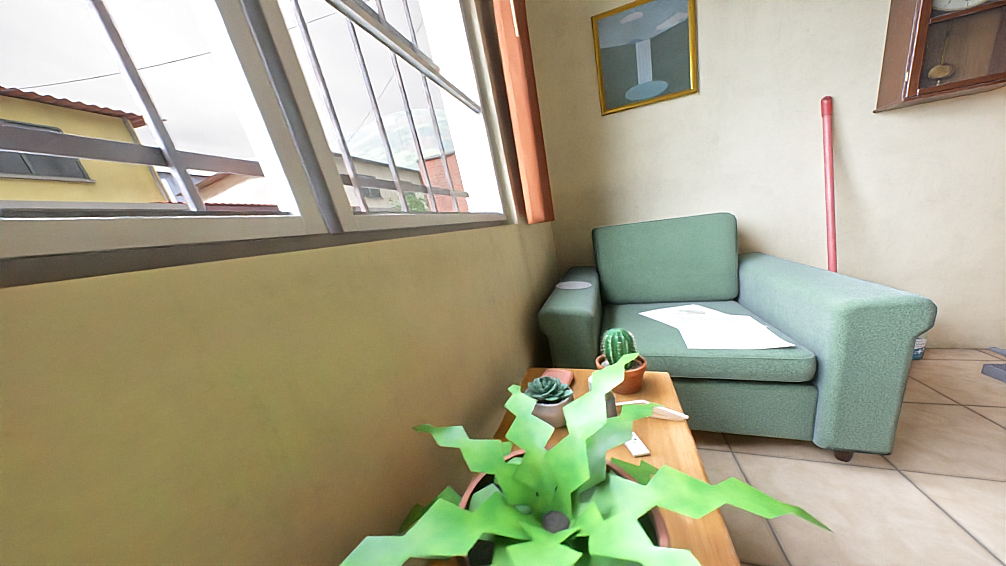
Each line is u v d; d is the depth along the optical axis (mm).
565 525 261
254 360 246
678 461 423
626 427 311
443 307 519
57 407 159
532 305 1058
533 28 1287
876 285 685
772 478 780
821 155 1147
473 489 298
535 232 1210
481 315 658
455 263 573
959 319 1189
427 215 551
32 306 155
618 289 1258
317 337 298
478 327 639
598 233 1240
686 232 1128
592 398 305
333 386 309
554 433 513
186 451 203
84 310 170
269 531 243
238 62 282
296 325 280
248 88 289
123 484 177
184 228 234
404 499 387
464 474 528
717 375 780
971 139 1019
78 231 188
